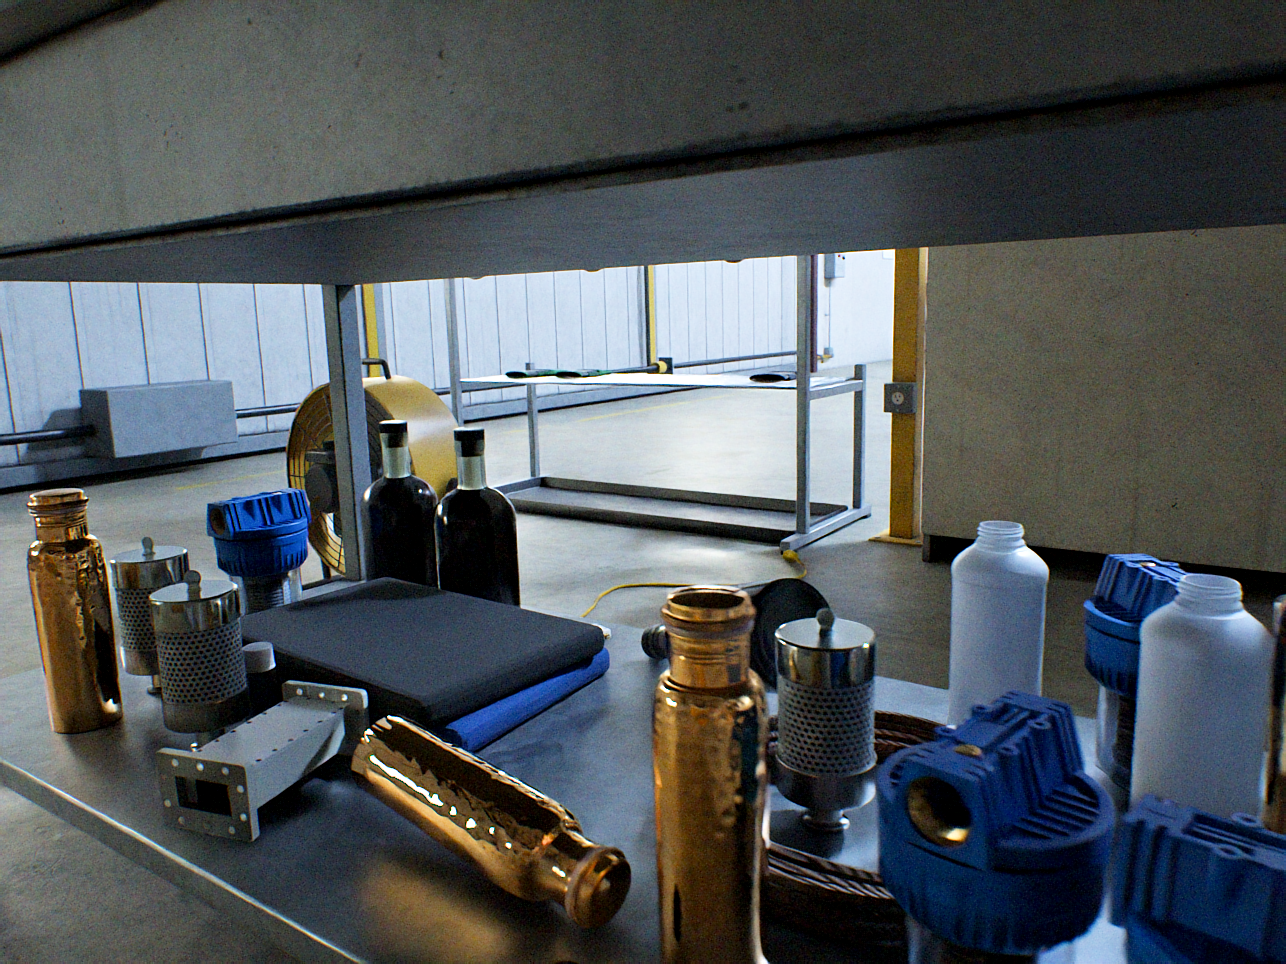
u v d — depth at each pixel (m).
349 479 1.587
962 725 0.538
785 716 0.794
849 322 11.289
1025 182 0.497
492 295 6.418
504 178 0.483
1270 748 0.742
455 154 0.494
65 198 0.732
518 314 6.642
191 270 1.037
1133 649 0.798
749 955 0.590
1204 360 2.080
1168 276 2.093
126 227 0.689
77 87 0.697
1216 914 0.407
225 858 0.782
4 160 0.780
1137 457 2.186
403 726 0.807
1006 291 2.292
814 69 0.377
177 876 0.788
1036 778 0.521
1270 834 0.420
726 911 0.578
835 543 2.767
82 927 1.087
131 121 0.663
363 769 0.792
